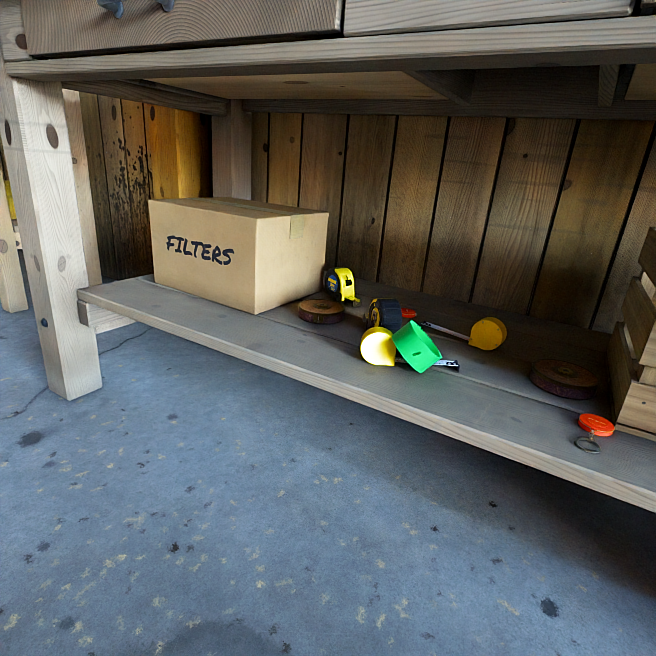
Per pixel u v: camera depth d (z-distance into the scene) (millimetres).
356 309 979
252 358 730
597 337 926
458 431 567
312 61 465
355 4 423
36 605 572
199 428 964
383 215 1214
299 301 1002
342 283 993
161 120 1362
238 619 575
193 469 839
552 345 860
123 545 668
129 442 900
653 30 320
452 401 620
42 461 828
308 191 1319
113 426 947
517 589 648
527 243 1045
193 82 861
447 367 726
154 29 555
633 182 907
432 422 584
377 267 1270
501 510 799
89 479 793
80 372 1028
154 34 557
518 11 358
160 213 971
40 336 1002
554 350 836
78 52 651
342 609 599
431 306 1044
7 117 815
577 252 996
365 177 1210
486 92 926
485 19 372
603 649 575
